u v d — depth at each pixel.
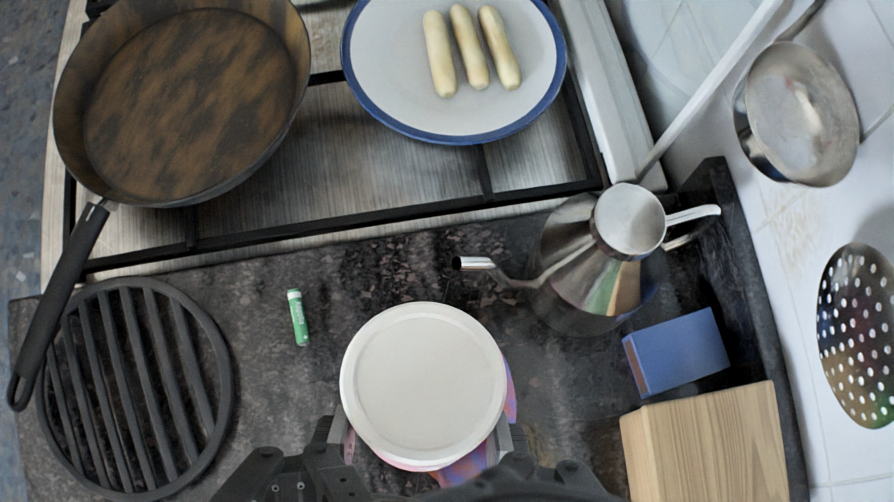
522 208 0.628
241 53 0.605
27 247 1.442
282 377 0.519
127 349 0.515
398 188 0.626
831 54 0.362
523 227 0.569
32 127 1.540
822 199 0.407
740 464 0.436
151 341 0.519
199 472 0.475
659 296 0.559
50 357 0.490
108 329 0.501
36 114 1.552
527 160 0.644
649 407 0.445
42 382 0.485
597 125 0.605
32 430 0.485
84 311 0.504
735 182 0.521
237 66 0.600
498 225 0.568
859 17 0.321
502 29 0.606
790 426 0.464
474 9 0.632
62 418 0.476
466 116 0.590
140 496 0.464
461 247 0.560
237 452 0.499
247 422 0.506
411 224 0.617
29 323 0.513
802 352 0.455
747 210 0.509
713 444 0.440
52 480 0.474
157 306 0.514
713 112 0.535
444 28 0.603
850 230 0.380
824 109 0.368
